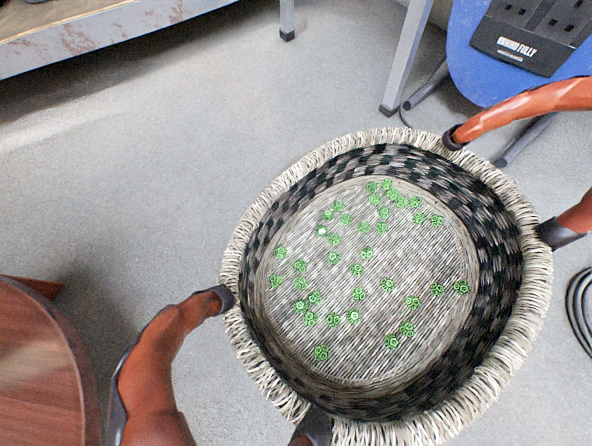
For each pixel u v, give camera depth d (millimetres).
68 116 523
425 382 284
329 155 329
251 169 466
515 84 395
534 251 266
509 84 400
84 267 388
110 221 422
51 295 362
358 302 354
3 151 484
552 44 342
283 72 585
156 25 516
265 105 539
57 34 452
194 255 394
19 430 229
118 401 126
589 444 296
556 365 327
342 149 335
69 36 462
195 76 580
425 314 346
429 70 581
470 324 315
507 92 408
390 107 501
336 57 606
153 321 168
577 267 381
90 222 421
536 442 296
